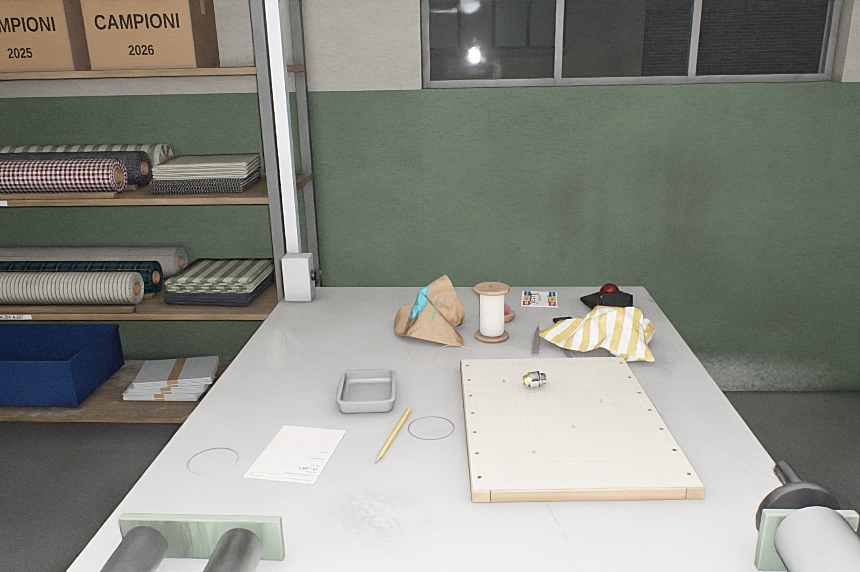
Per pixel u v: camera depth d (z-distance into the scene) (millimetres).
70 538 2205
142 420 2664
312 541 849
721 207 2826
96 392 2874
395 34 2686
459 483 959
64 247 2925
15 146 2796
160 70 2247
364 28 2685
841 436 2694
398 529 868
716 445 1038
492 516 888
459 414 1145
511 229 2903
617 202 2843
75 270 2695
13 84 2826
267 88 2245
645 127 2744
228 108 2810
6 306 2580
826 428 2754
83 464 2615
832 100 2673
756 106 2696
